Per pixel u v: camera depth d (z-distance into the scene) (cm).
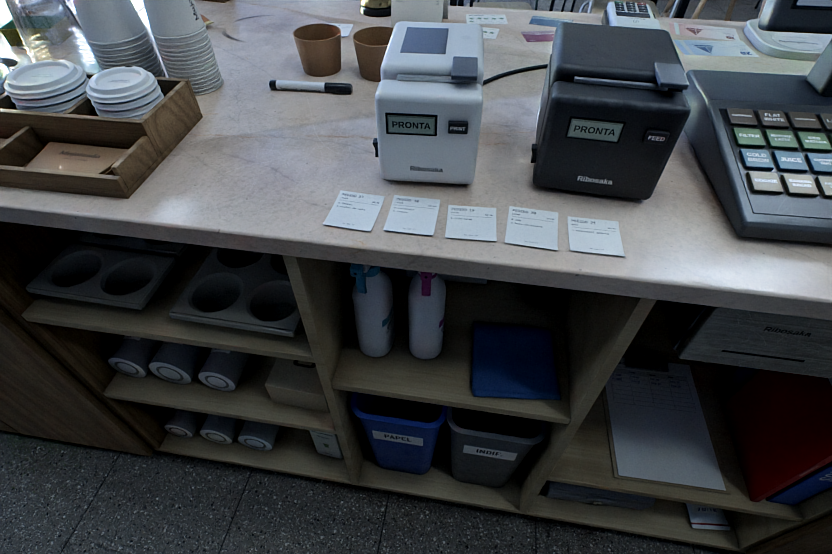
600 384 66.0
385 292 73.2
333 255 51.8
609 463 96.4
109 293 77.7
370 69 75.5
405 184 57.7
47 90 58.4
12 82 58.3
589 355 69.3
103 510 123.7
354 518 122.3
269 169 59.9
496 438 88.9
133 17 69.7
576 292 82.2
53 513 123.2
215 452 122.3
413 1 90.2
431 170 55.2
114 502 125.0
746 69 80.3
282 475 129.8
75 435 120.2
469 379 80.4
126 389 101.3
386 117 50.6
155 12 65.1
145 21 95.9
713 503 91.1
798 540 92.2
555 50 54.1
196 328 77.9
